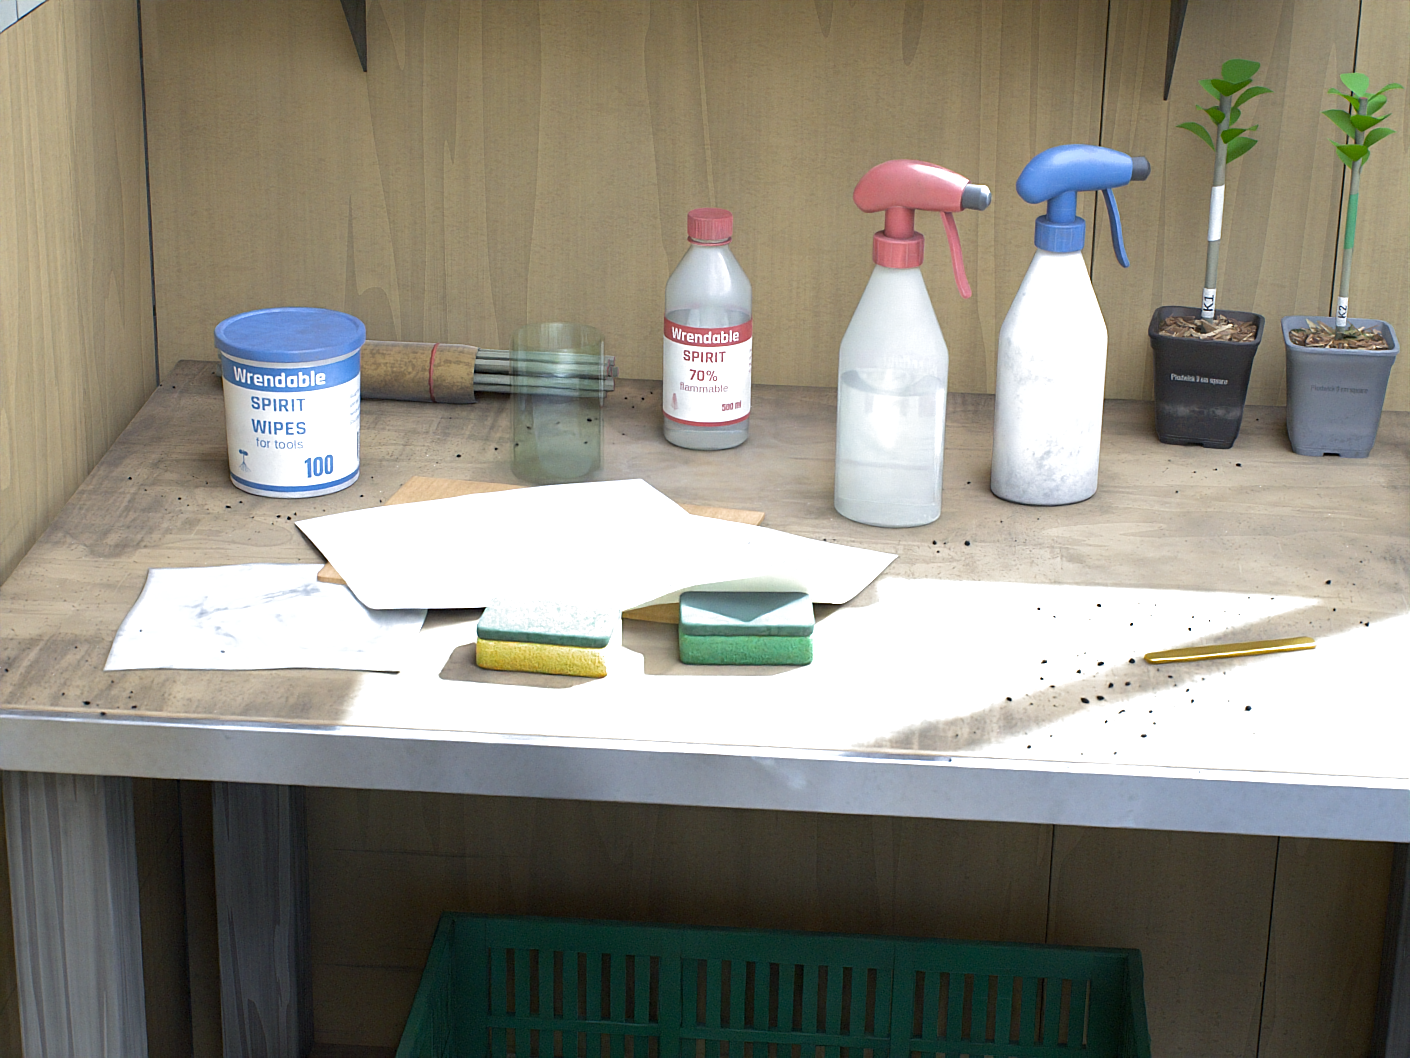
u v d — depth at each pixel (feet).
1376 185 8.043
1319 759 6.154
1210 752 6.176
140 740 6.239
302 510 7.379
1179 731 6.269
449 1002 8.427
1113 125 8.041
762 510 7.435
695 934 8.389
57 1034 6.755
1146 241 8.149
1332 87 7.957
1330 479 7.718
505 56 8.103
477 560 7.043
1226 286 8.177
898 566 7.104
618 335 8.365
